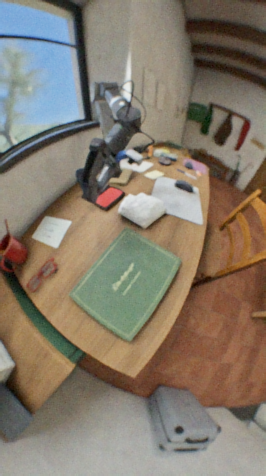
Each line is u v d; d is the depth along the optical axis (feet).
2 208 0.750
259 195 1.115
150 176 1.665
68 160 1.286
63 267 0.949
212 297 2.825
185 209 1.303
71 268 0.949
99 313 0.709
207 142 5.684
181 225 1.196
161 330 0.691
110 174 0.914
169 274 0.863
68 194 1.477
